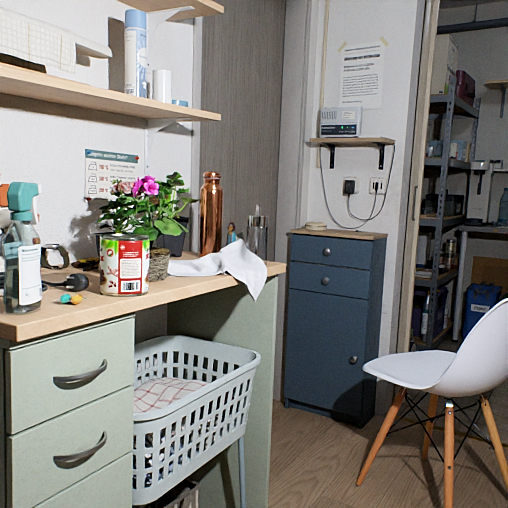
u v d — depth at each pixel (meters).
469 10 4.206
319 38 2.689
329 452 2.340
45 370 0.968
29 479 0.967
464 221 4.225
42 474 0.989
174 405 1.283
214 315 1.799
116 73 1.617
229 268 1.426
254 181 2.575
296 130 2.649
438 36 3.496
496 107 4.175
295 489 2.051
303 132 2.658
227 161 2.393
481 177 3.970
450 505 1.793
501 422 2.721
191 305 1.845
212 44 2.229
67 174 1.504
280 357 2.828
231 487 1.836
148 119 1.728
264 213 2.674
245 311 1.735
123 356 1.132
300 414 2.706
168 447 1.316
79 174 1.539
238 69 2.383
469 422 2.702
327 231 2.585
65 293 1.131
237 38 2.354
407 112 2.509
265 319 1.699
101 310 1.035
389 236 2.610
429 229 4.518
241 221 2.527
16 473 0.942
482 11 4.162
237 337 1.761
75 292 1.143
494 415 2.799
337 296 2.542
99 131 1.584
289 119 2.662
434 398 2.148
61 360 0.996
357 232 2.591
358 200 2.670
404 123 2.520
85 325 1.035
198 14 1.683
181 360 1.843
